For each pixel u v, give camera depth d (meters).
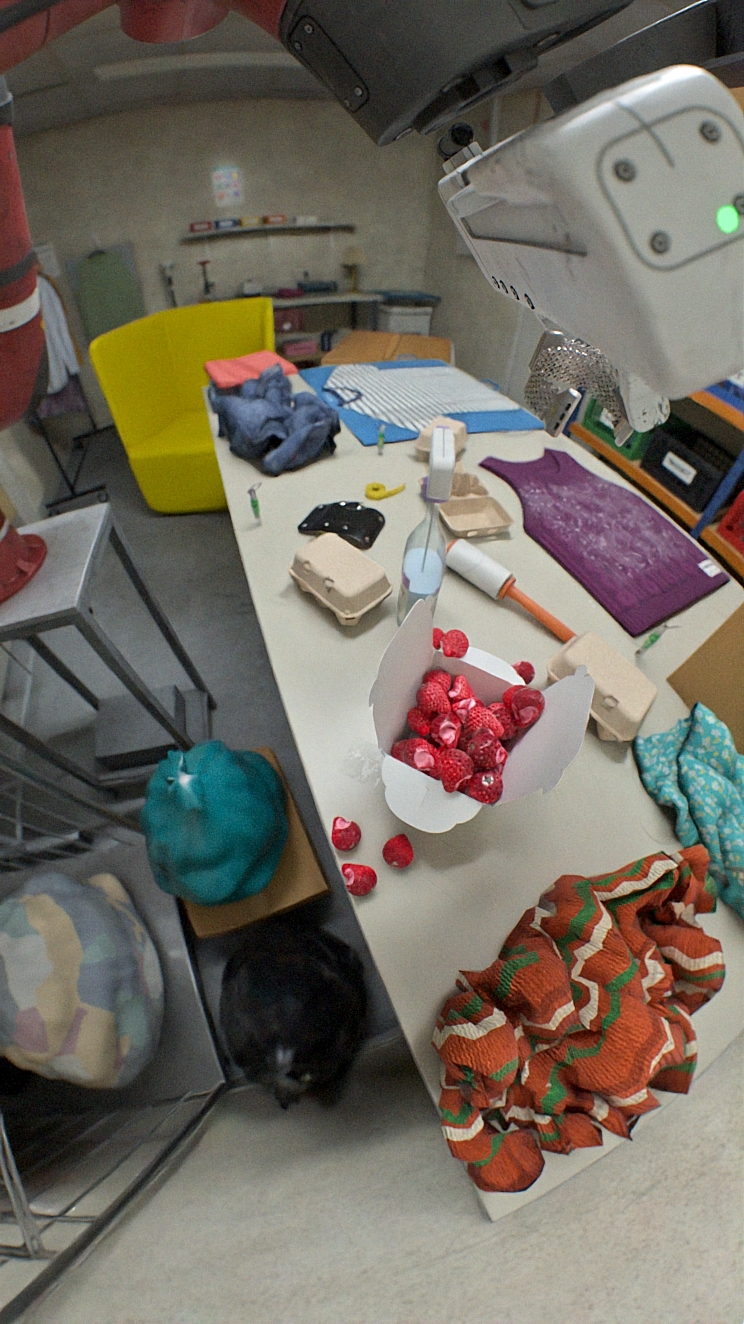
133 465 1.808
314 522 0.689
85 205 1.568
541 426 1.012
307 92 1.348
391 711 0.373
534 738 0.343
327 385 1.135
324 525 0.671
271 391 0.868
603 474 0.883
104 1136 0.455
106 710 1.132
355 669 0.524
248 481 0.797
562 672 0.465
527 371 2.348
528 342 2.221
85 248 1.803
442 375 1.233
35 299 0.313
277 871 0.876
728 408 0.990
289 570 0.576
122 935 0.669
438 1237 0.169
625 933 0.272
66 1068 0.402
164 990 0.759
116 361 1.488
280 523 0.707
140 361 1.635
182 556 1.925
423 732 0.401
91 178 1.439
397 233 2.490
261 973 0.619
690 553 0.687
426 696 0.392
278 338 2.962
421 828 0.341
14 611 0.540
